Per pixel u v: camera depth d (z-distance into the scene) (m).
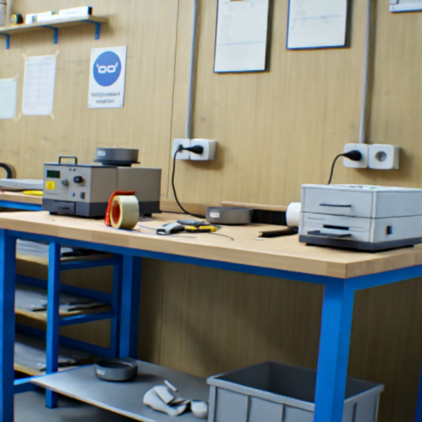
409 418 2.361
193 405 2.320
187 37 2.873
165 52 2.942
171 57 2.924
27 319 3.511
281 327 2.652
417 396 2.343
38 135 3.420
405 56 2.338
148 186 2.656
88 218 2.491
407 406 2.365
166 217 2.683
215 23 2.789
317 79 2.535
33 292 3.207
